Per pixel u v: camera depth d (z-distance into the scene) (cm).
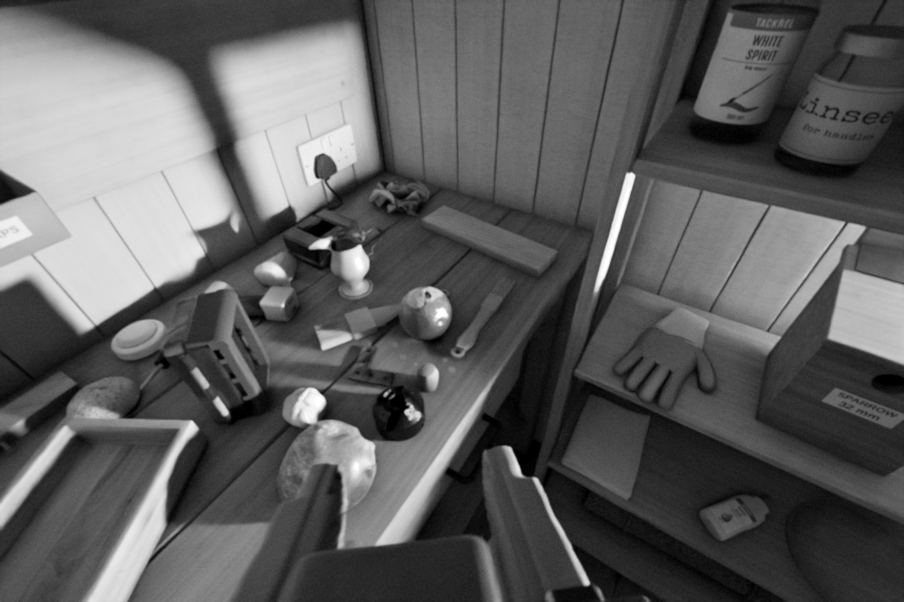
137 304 66.0
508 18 68.0
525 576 9.8
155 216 63.6
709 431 60.2
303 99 76.6
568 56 66.3
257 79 68.1
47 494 44.1
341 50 79.8
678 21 37.3
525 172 83.0
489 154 85.2
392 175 102.2
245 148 71.9
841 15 47.9
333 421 46.3
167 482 42.5
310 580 6.1
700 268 74.5
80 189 53.8
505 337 61.2
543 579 9.5
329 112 84.1
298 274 73.6
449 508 105.4
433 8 74.0
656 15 36.0
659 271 79.3
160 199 63.4
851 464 55.7
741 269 70.6
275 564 10.4
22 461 48.5
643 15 58.0
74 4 47.3
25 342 55.6
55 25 46.7
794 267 65.9
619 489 86.1
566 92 69.7
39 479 43.2
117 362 59.4
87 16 48.6
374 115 95.2
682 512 82.9
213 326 44.1
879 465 53.7
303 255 74.1
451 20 73.5
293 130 78.6
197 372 43.8
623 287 83.7
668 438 94.8
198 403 53.9
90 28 49.2
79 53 49.1
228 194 72.2
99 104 52.4
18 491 41.2
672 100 58.2
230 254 76.7
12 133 46.9
